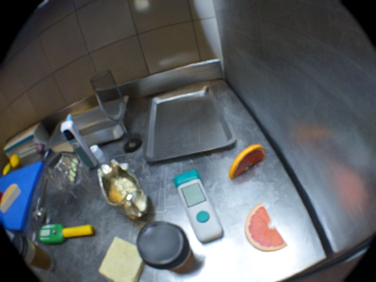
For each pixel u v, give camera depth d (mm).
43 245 286
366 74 104
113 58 612
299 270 197
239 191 339
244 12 326
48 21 423
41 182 460
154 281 234
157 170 418
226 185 355
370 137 120
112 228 321
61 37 492
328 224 213
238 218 298
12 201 379
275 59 289
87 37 529
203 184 368
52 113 675
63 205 379
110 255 258
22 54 462
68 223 336
